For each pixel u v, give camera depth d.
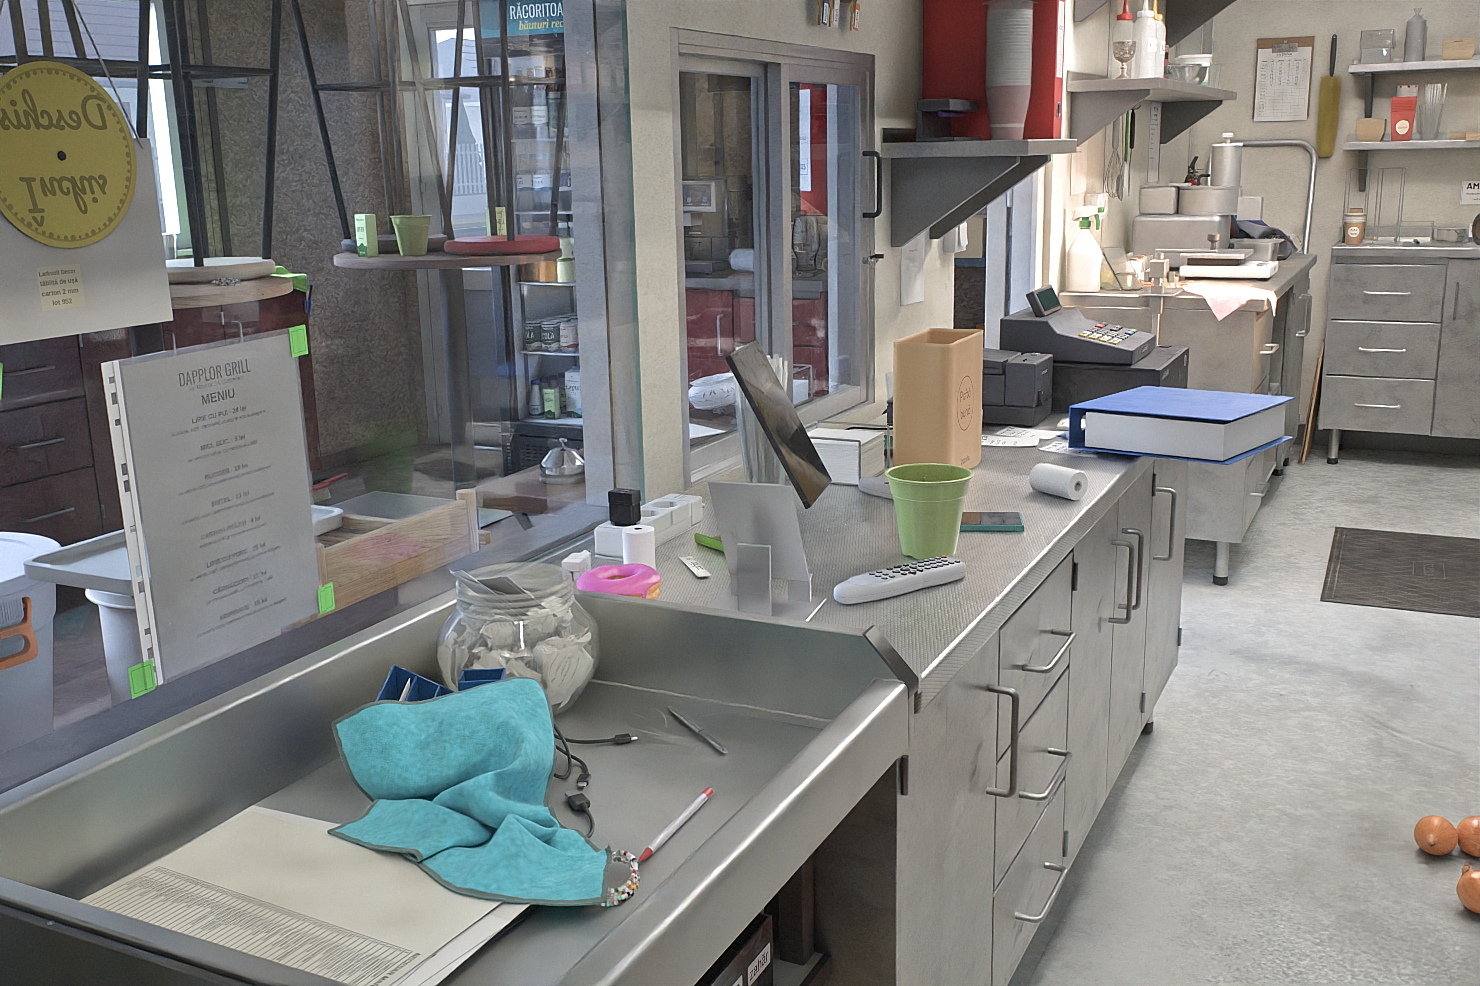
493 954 1.044
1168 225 4.856
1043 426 2.716
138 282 1.235
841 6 2.612
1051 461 2.416
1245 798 2.897
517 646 1.489
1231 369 4.091
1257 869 2.614
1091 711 2.374
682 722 1.460
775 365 2.234
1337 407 5.737
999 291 4.190
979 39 2.939
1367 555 4.542
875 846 1.506
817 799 1.209
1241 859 2.652
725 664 1.497
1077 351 2.815
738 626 1.479
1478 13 5.582
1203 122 6.122
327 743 1.379
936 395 2.224
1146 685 2.861
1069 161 4.267
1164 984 2.264
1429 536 4.742
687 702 1.513
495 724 1.251
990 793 1.802
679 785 1.315
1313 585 4.264
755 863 1.101
